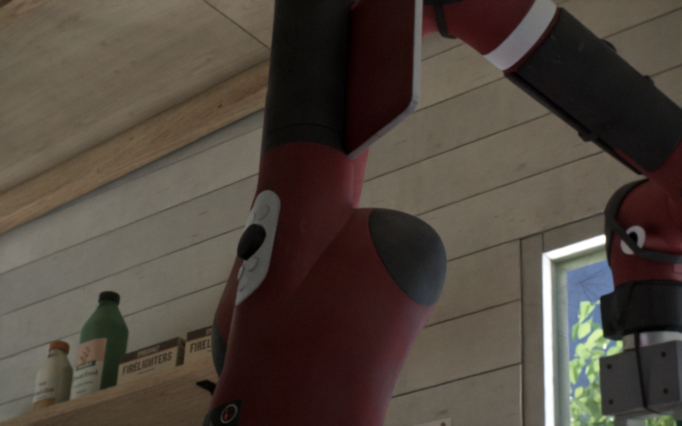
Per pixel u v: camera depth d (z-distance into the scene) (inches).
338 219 51.02
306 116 52.62
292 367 46.69
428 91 107.08
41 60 117.11
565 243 93.66
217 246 114.22
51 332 122.61
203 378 98.12
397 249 50.05
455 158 102.55
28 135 125.32
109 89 120.15
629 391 68.69
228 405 46.81
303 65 53.74
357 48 54.33
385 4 53.60
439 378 95.09
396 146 106.69
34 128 124.51
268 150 52.66
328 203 51.02
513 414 90.31
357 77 53.58
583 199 94.07
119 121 123.70
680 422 66.63
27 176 130.32
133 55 116.59
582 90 62.88
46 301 124.88
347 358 47.08
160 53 116.39
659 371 67.16
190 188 119.36
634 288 68.70
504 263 95.83
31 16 112.77
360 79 53.33
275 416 45.84
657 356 67.40
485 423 91.32
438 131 104.70
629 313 68.68
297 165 51.54
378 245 49.99
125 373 105.83
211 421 47.03
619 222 69.65
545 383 90.08
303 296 48.43
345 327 47.56
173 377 98.46
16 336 125.39
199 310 112.32
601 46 63.40
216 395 47.74
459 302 96.77
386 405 48.36
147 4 111.64
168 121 121.47
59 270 125.63
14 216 130.41
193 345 102.45
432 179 103.05
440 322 97.13
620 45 97.66
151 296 116.57
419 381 96.01
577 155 95.92
